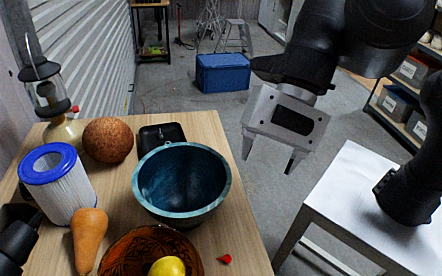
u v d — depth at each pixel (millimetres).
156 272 315
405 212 570
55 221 433
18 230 219
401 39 228
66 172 380
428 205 536
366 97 2924
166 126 695
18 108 629
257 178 1772
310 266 1284
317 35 332
